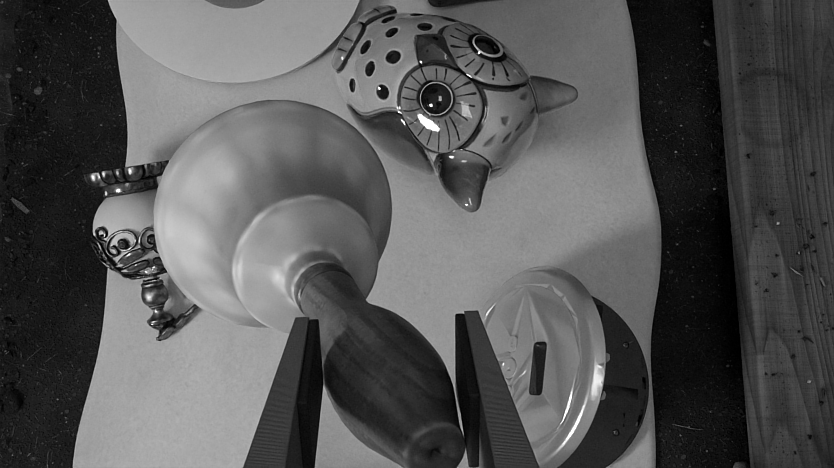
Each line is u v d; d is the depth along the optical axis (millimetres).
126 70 634
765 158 583
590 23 670
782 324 558
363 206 287
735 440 611
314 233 253
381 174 309
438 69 541
